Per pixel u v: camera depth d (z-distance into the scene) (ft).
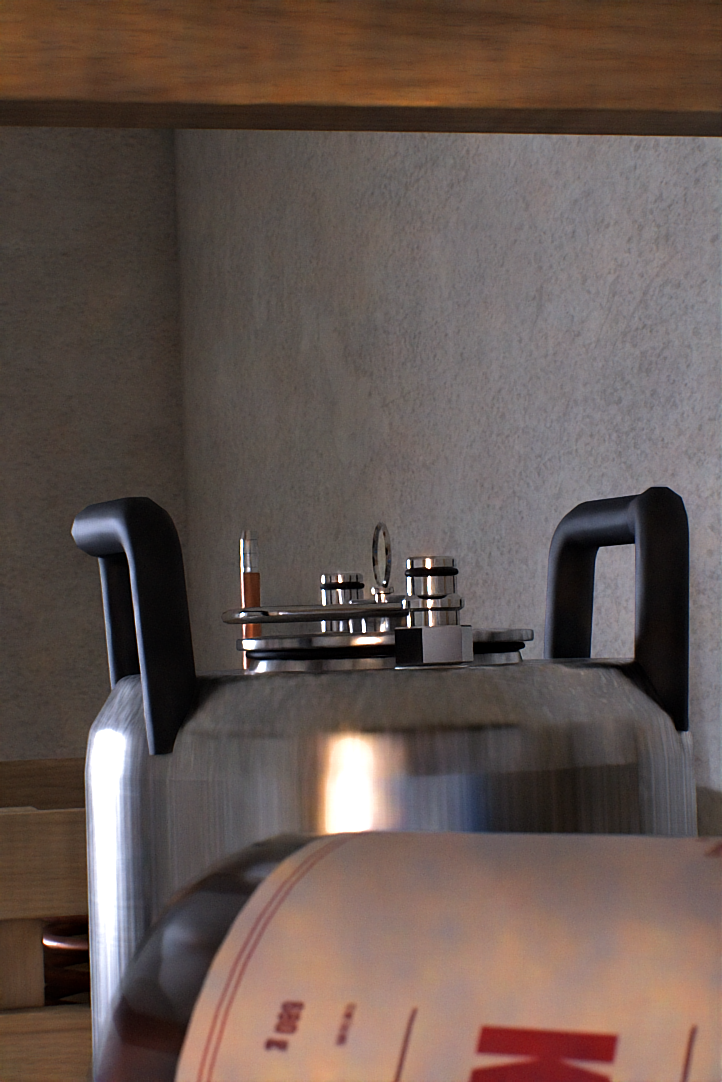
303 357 6.388
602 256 3.656
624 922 0.777
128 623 2.564
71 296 9.096
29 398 9.038
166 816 2.218
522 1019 0.760
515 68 1.735
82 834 3.064
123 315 9.137
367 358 5.514
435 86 1.721
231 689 2.214
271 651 2.386
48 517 9.028
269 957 0.829
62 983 3.786
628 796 2.228
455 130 1.801
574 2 1.749
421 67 1.719
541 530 4.045
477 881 0.829
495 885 0.823
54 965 4.011
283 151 6.635
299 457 6.491
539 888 0.812
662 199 3.363
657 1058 0.727
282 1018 0.805
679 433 3.314
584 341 3.763
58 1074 3.038
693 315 3.244
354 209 5.627
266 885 0.869
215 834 2.178
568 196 3.833
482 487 4.449
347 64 1.707
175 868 2.209
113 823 2.295
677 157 3.294
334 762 2.138
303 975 0.815
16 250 9.059
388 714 2.149
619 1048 0.736
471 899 0.818
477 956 0.789
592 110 1.750
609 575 3.660
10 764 4.490
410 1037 0.776
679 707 2.337
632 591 3.546
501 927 0.797
